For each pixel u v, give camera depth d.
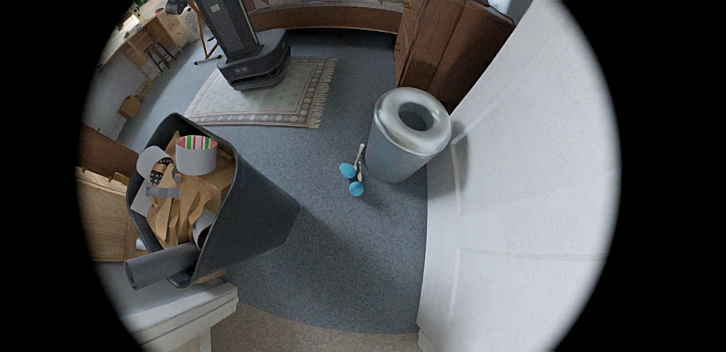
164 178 0.231
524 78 0.205
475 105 0.389
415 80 0.714
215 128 0.837
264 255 0.608
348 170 0.684
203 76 1.063
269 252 0.614
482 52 0.454
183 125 0.313
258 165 0.751
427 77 0.677
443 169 0.579
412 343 0.464
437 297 0.428
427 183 0.713
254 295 0.539
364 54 1.068
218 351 0.390
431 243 0.579
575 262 0.082
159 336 0.127
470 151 0.422
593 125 0.073
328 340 0.480
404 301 0.545
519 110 0.231
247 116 0.850
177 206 0.211
